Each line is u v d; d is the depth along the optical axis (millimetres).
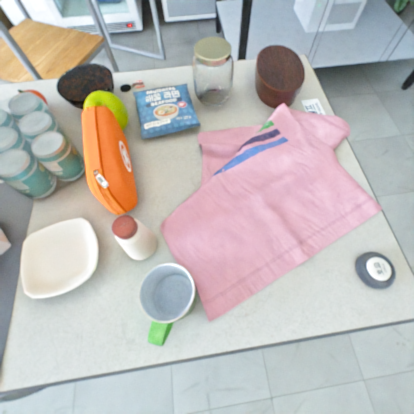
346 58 1550
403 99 1713
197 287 421
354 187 527
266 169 540
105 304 429
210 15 2096
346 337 1068
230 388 990
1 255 467
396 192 1385
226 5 1828
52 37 1252
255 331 409
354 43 1619
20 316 421
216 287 438
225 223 483
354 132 1581
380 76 1820
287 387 990
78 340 404
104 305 428
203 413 955
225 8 1810
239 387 991
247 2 1126
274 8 1809
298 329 410
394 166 1463
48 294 408
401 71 1845
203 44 537
